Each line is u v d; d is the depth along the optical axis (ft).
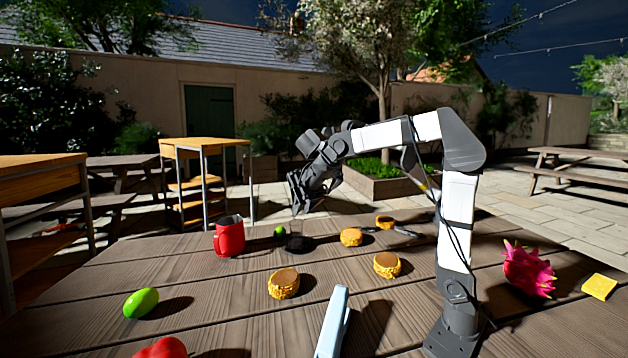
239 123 14.062
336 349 1.163
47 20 13.559
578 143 29.374
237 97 13.875
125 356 1.247
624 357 1.250
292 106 15.176
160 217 8.355
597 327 1.433
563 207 9.468
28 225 7.677
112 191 11.489
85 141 11.215
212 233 2.637
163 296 1.679
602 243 6.623
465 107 20.870
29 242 3.929
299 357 1.245
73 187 11.454
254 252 2.252
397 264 1.924
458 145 1.198
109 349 1.285
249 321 1.469
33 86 10.310
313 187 1.779
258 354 1.260
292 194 1.877
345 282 1.832
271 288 1.661
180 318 1.490
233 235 2.174
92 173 7.576
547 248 2.340
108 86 11.591
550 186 12.632
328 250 2.291
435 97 19.054
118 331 1.396
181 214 7.147
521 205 9.685
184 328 1.427
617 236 7.041
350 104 16.369
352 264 2.065
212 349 1.287
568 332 1.398
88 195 4.332
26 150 10.721
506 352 1.275
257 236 2.570
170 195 10.902
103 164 6.954
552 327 1.432
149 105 12.297
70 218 8.245
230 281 1.839
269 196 10.778
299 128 15.105
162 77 12.389
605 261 5.758
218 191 11.540
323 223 2.908
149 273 1.934
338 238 2.530
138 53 17.312
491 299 1.659
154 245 2.375
